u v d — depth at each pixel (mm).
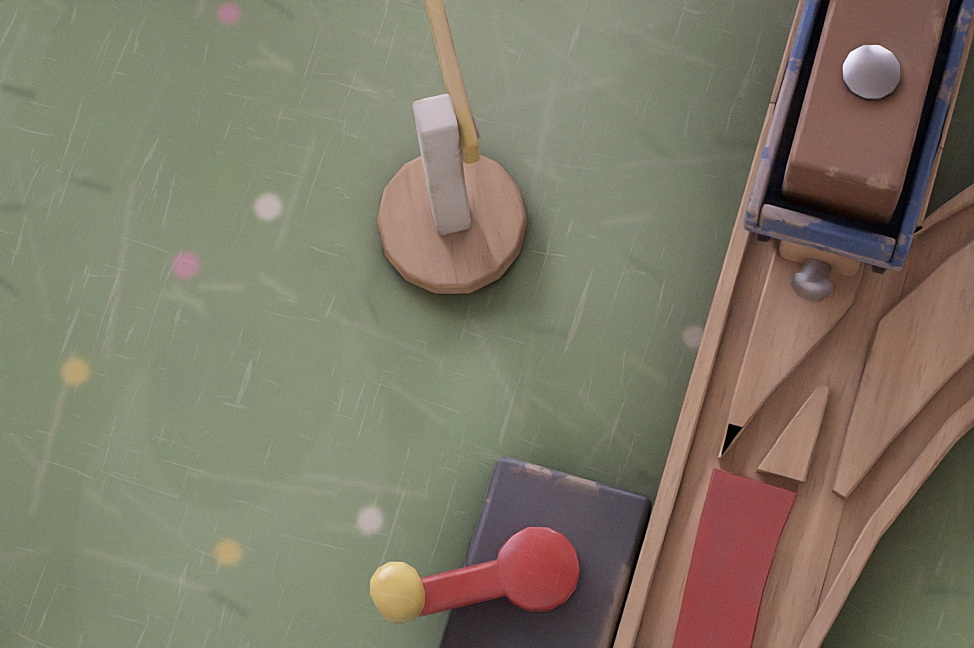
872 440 589
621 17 631
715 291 612
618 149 622
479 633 582
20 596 599
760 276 603
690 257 614
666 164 621
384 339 612
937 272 599
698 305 611
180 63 632
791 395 596
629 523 587
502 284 614
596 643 580
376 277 616
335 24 633
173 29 634
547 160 622
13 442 609
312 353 612
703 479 591
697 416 592
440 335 612
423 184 615
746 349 596
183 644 595
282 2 635
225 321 614
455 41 631
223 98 629
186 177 624
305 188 622
